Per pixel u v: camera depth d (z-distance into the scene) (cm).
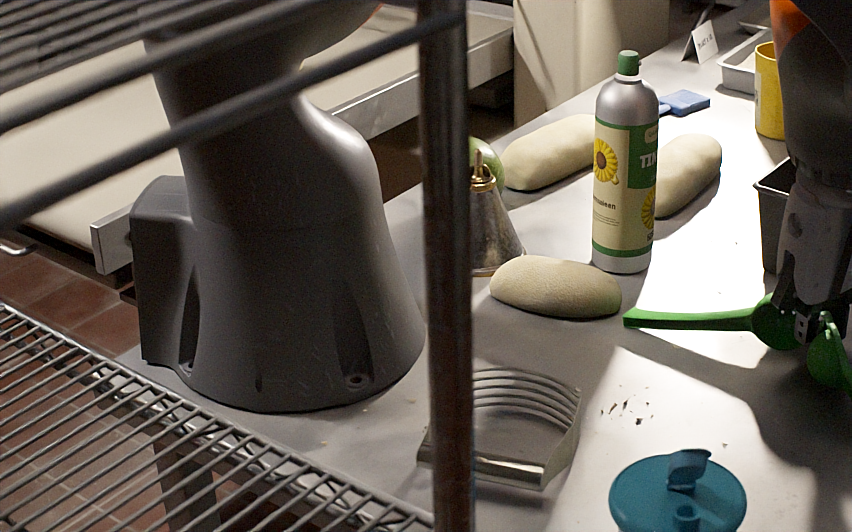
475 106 214.1
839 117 88.6
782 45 89.2
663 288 122.5
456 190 57.7
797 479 94.1
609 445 99.7
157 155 41.6
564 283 116.6
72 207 140.2
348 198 102.9
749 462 96.5
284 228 101.1
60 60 40.5
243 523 227.0
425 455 94.6
